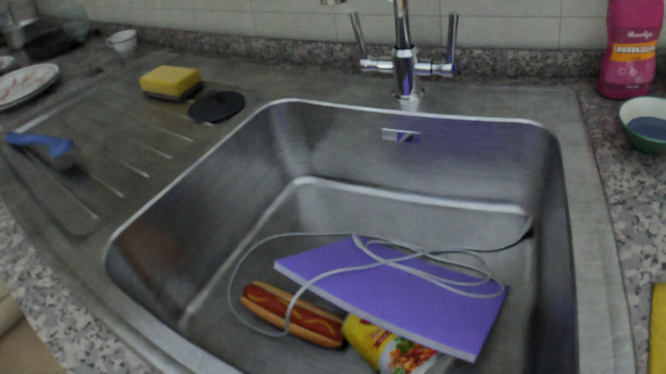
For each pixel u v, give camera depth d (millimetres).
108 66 666
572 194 300
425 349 229
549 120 431
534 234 417
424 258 405
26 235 192
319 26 662
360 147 522
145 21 826
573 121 420
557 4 535
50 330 113
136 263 249
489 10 568
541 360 216
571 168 337
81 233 229
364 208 504
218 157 407
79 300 153
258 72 633
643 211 259
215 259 362
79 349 111
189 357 141
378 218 483
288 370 239
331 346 264
